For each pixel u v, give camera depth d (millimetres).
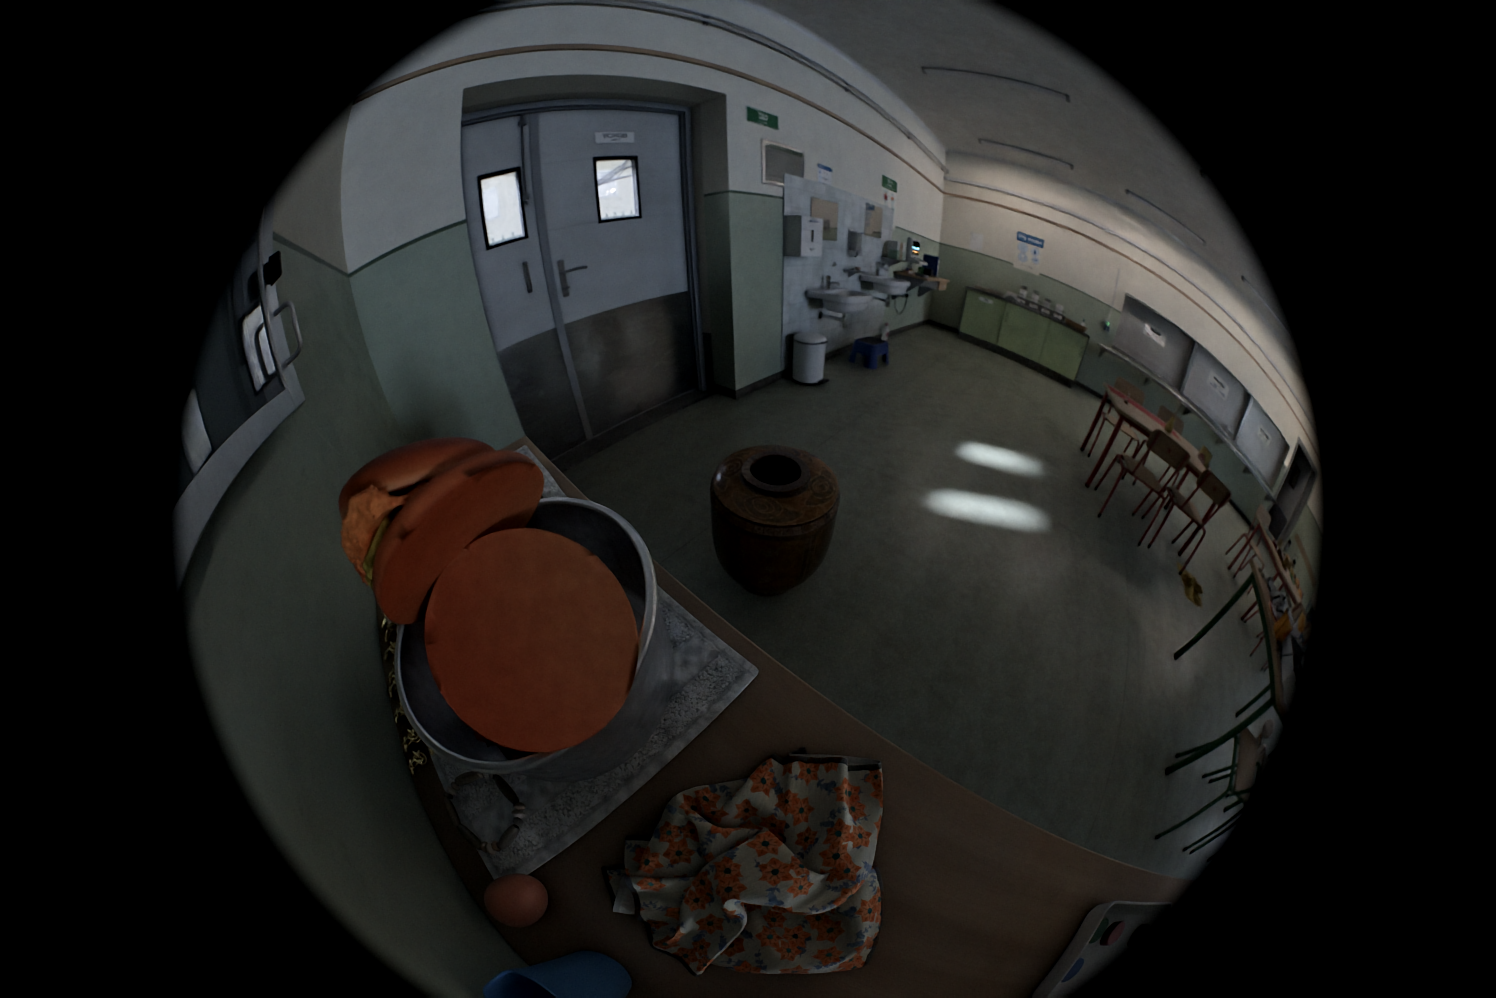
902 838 167
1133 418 1214
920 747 834
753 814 185
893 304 3536
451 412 1064
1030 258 2933
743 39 615
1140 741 577
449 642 116
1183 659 717
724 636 299
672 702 251
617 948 101
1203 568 1055
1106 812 451
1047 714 814
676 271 1861
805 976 88
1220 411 1461
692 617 308
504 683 124
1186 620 856
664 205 1511
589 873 147
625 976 76
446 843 129
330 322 312
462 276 814
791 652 1098
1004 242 3061
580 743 139
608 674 149
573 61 386
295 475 173
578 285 1478
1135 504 1586
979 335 3891
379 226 410
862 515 1547
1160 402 2392
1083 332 2731
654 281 1797
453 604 122
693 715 244
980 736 821
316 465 235
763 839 164
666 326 2048
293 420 175
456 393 1046
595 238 1376
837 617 1186
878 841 168
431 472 100
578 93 633
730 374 2294
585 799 188
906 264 3314
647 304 1857
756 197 1546
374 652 237
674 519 1549
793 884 132
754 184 1475
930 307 4556
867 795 192
